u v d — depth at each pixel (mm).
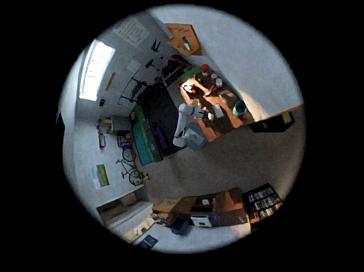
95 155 1691
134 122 2986
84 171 1151
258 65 234
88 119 1859
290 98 151
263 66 208
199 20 260
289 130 689
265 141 969
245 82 453
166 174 2028
